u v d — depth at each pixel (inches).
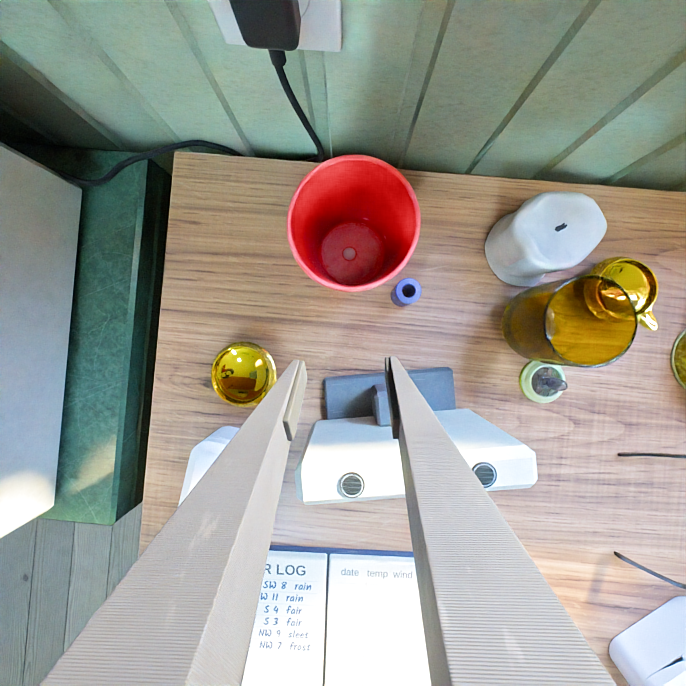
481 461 7.93
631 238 12.75
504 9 7.27
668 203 12.73
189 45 8.99
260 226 12.98
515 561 2.02
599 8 7.07
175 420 13.02
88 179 13.10
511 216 11.24
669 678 10.92
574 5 7.29
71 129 13.70
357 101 10.55
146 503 13.03
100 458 13.06
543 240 10.16
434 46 8.60
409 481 2.88
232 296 12.99
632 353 12.74
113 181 13.08
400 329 12.89
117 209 13.08
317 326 12.94
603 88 9.17
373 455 8.34
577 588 12.75
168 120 12.88
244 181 13.00
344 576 12.39
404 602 12.35
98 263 13.08
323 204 10.82
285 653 12.42
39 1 8.06
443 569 2.00
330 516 12.91
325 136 13.02
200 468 10.97
